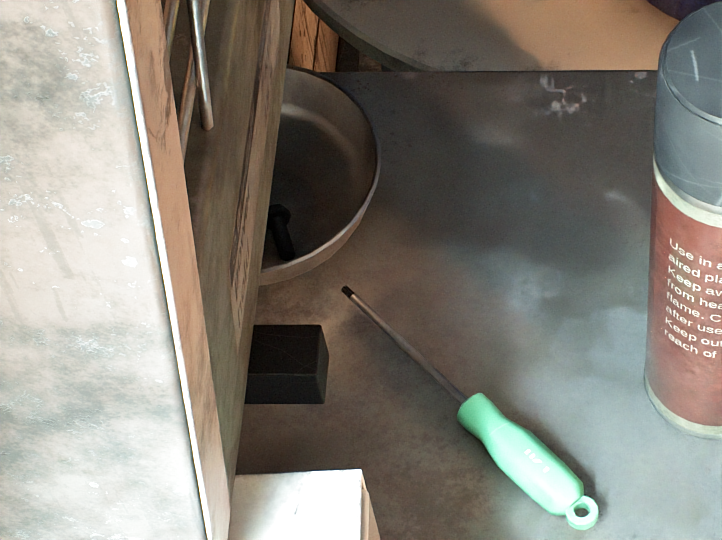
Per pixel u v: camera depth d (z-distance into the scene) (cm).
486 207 89.3
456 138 91.8
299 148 90.4
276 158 90.6
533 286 86.6
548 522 79.8
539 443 79.9
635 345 84.6
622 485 80.6
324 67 227.8
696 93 62.7
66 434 53.1
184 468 54.9
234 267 61.8
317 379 69.8
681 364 76.8
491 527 79.8
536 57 152.7
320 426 83.0
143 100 39.5
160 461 54.4
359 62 237.9
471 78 93.9
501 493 80.7
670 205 68.0
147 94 40.0
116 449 53.8
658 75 63.9
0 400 51.4
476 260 87.6
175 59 56.8
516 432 79.9
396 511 80.4
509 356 84.6
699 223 67.3
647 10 155.0
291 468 81.9
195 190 54.2
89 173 41.6
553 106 92.6
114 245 44.2
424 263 87.7
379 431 82.7
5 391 50.9
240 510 67.1
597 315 85.6
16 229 43.7
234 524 66.8
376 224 89.1
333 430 82.9
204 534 59.4
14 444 53.8
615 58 152.2
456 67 152.5
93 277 45.5
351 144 88.9
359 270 87.6
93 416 52.0
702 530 79.2
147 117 40.2
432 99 93.2
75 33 37.3
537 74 93.8
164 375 49.8
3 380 50.3
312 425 83.1
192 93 53.5
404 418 83.0
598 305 85.9
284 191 89.7
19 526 58.9
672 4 151.2
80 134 40.3
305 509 67.0
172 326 47.5
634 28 154.0
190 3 50.3
